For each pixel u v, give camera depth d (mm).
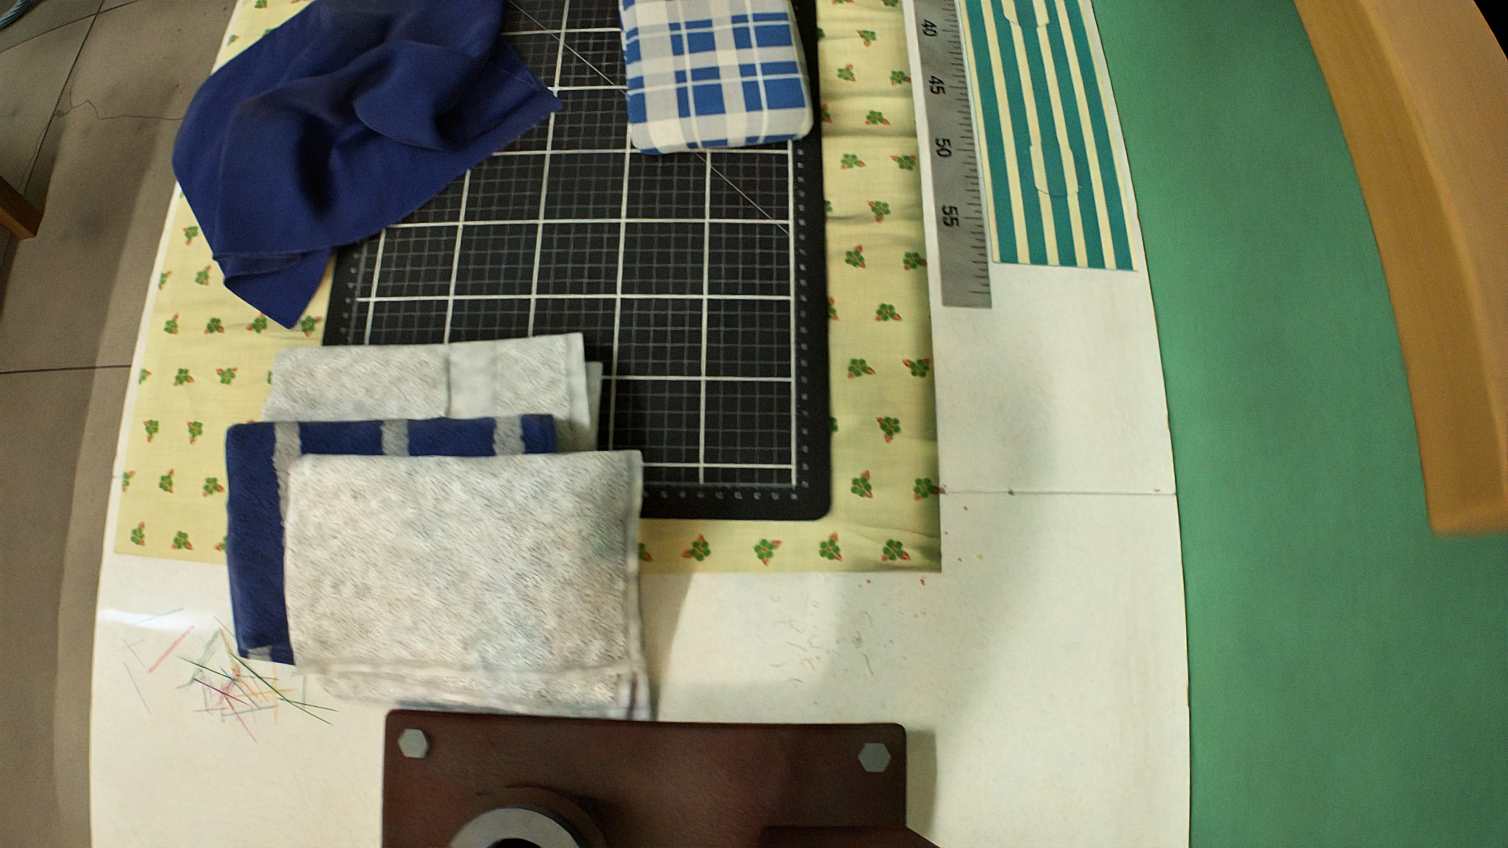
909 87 581
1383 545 316
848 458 518
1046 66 585
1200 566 483
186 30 1646
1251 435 430
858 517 509
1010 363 532
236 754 477
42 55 1666
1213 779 447
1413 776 276
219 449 522
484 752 458
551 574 451
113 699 483
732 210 555
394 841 446
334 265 549
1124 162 568
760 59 556
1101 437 521
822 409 523
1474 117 97
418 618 451
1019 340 536
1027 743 478
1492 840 213
